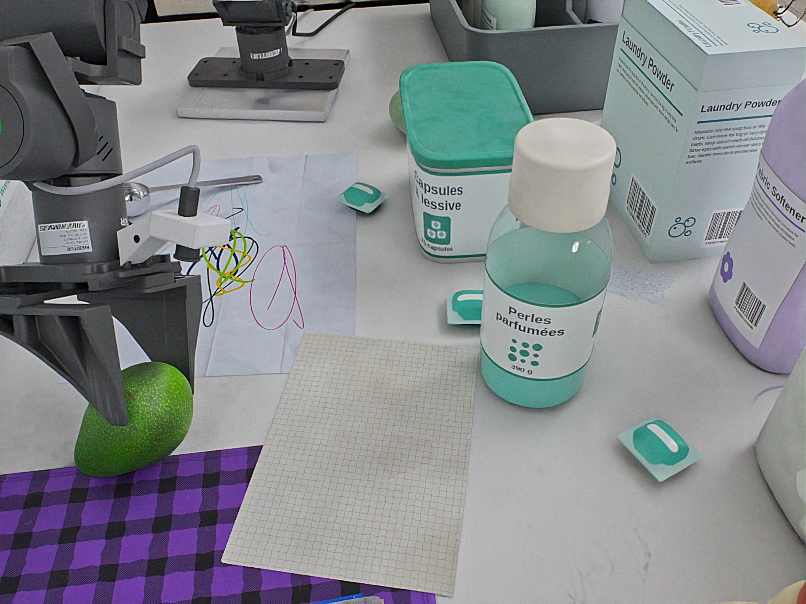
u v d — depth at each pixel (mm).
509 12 814
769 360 540
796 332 515
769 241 509
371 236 694
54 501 480
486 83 671
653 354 569
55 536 461
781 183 483
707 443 504
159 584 435
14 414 539
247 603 425
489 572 437
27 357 583
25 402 548
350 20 1110
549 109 859
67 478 494
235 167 794
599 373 556
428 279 644
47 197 439
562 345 479
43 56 384
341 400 541
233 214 726
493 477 488
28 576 441
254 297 631
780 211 490
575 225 424
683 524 458
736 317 557
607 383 548
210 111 872
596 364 563
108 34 430
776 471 459
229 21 870
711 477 483
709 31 548
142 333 509
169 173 788
